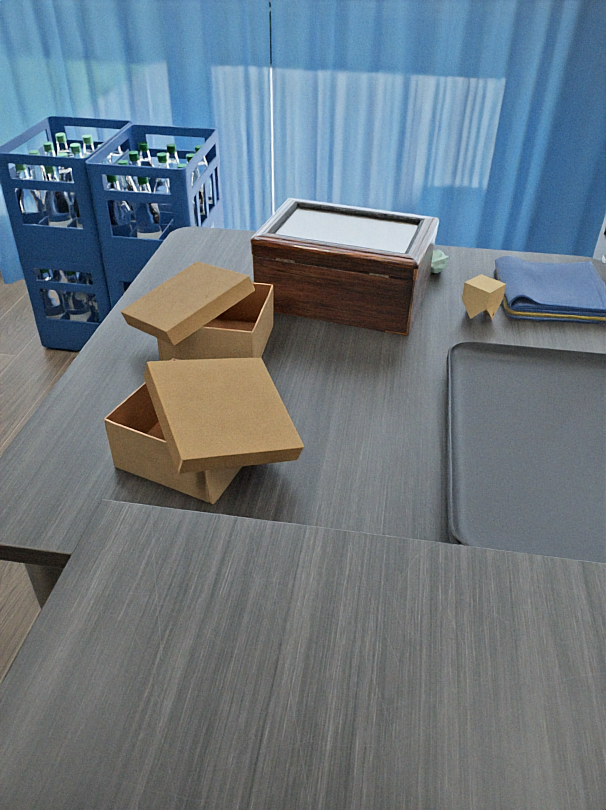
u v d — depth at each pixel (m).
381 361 1.088
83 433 0.941
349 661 0.530
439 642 0.544
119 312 1.199
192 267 1.138
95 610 0.564
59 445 0.921
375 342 1.132
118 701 0.502
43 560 0.791
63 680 0.515
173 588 0.582
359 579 0.591
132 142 2.302
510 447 0.899
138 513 0.649
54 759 0.469
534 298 1.191
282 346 1.119
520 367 1.046
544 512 0.808
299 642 0.542
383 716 0.496
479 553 0.616
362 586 0.586
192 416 0.815
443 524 0.817
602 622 0.560
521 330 1.167
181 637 0.545
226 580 0.589
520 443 0.906
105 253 2.144
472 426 0.932
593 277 1.266
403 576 0.595
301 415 0.978
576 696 0.510
